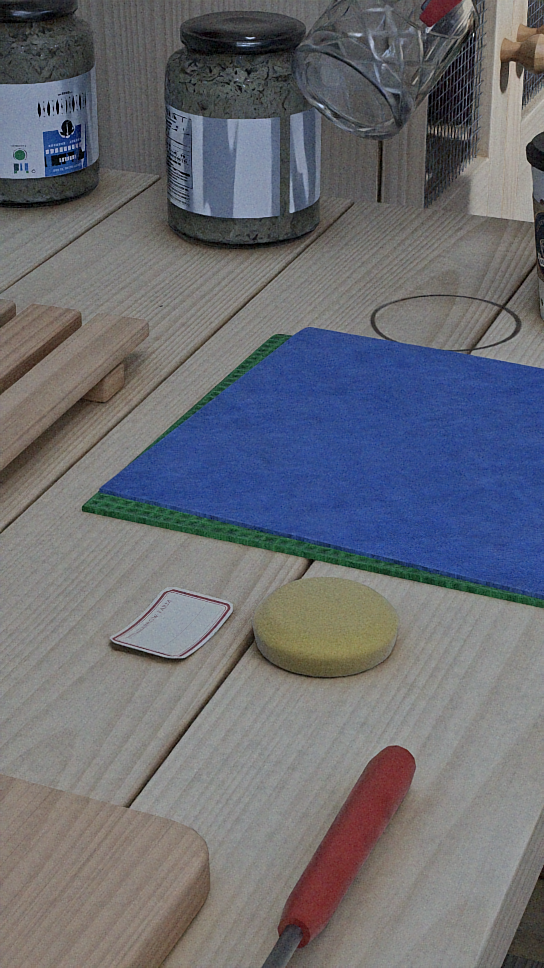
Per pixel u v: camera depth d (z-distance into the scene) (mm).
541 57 1606
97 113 1409
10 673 841
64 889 676
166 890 676
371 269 1281
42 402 1025
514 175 1743
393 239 1333
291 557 933
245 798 760
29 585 909
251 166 1282
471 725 806
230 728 804
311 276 1269
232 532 949
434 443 1032
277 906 702
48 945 650
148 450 1025
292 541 941
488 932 691
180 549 940
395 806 734
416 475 999
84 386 1057
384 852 730
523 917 1952
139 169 1499
